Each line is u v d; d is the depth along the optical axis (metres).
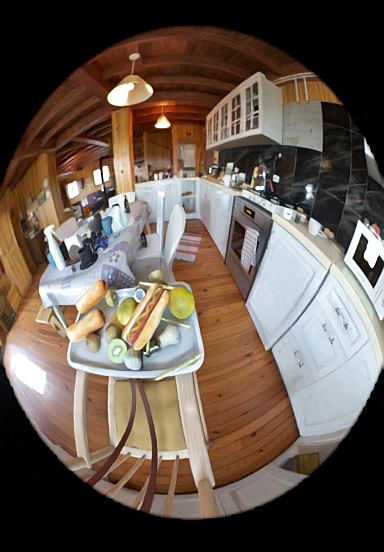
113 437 0.175
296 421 0.381
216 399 0.689
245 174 1.684
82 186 4.575
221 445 0.427
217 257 1.895
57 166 1.772
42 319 0.483
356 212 0.246
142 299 0.281
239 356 0.917
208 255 1.927
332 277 0.339
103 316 0.310
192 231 2.515
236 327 1.113
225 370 0.845
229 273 1.648
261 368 0.815
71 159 2.221
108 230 0.732
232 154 1.886
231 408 0.629
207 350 0.971
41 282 0.392
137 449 0.170
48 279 0.427
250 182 1.614
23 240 0.979
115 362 0.228
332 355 0.278
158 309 0.273
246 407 0.614
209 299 1.352
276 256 0.766
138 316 0.260
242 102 0.762
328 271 0.383
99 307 0.356
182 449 0.192
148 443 0.191
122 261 0.574
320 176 0.513
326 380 0.262
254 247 0.937
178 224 0.631
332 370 0.244
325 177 0.463
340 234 0.462
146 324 0.249
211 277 1.591
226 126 1.315
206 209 2.317
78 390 0.160
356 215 0.253
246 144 1.347
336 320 0.296
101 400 0.557
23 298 0.869
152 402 0.303
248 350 0.945
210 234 2.417
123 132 1.375
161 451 0.180
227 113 1.144
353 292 0.198
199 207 2.824
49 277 0.440
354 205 0.249
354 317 0.181
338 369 0.204
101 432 0.355
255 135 0.879
